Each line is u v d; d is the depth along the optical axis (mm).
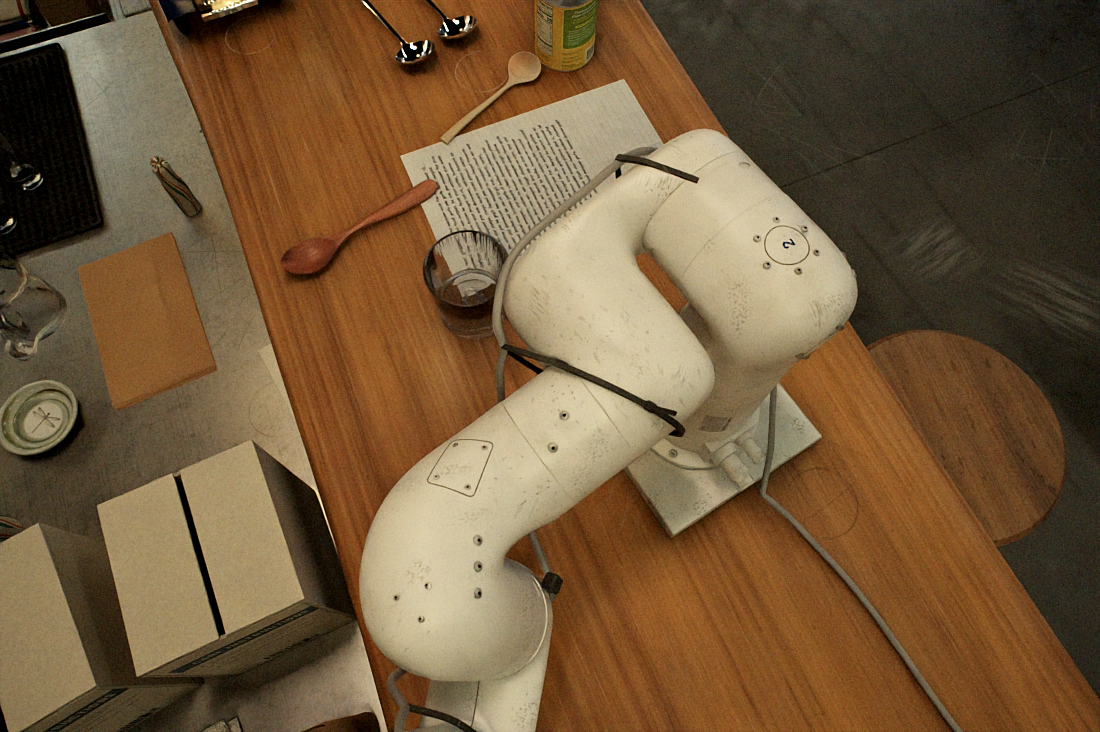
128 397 954
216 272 1029
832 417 771
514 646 475
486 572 443
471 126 921
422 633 419
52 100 1144
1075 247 2069
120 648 696
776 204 482
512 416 480
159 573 660
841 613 697
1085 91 2278
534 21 987
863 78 2309
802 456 756
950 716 658
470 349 806
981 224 2102
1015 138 2214
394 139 915
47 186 1084
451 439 493
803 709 666
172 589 655
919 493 740
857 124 2241
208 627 642
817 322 464
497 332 517
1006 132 2223
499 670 483
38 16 1418
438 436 768
